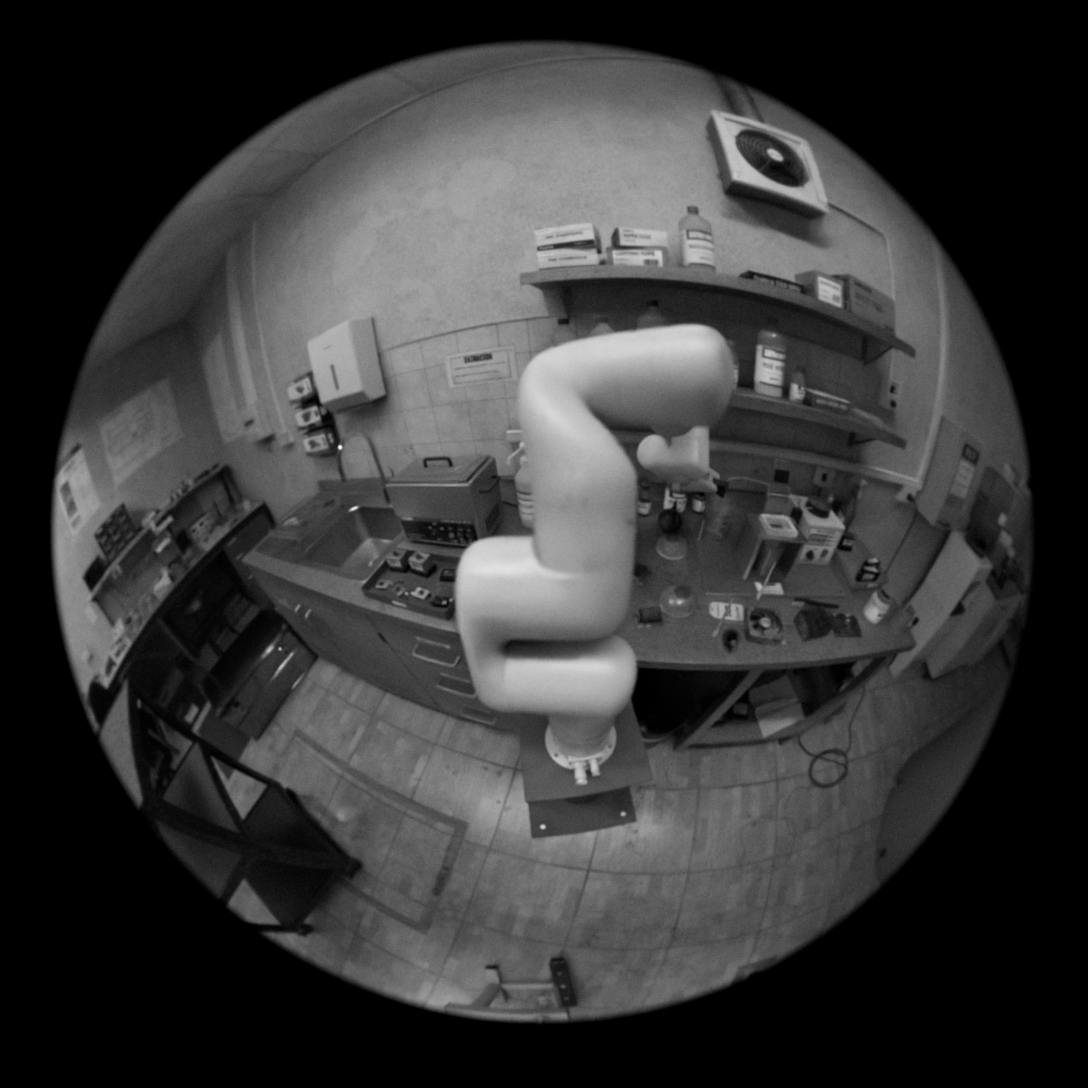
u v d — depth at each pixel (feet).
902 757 1.410
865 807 1.234
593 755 1.312
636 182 1.426
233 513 5.559
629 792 2.962
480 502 2.725
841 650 1.461
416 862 2.118
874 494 2.418
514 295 2.473
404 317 2.775
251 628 4.166
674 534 2.662
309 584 2.677
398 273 2.424
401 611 2.345
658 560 2.590
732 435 2.756
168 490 3.761
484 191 1.719
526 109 0.855
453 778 3.308
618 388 0.700
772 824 1.938
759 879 1.272
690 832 2.294
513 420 3.307
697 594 2.216
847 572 1.963
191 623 4.463
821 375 2.003
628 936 1.102
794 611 1.879
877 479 2.299
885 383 1.590
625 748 1.429
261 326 2.943
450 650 2.452
